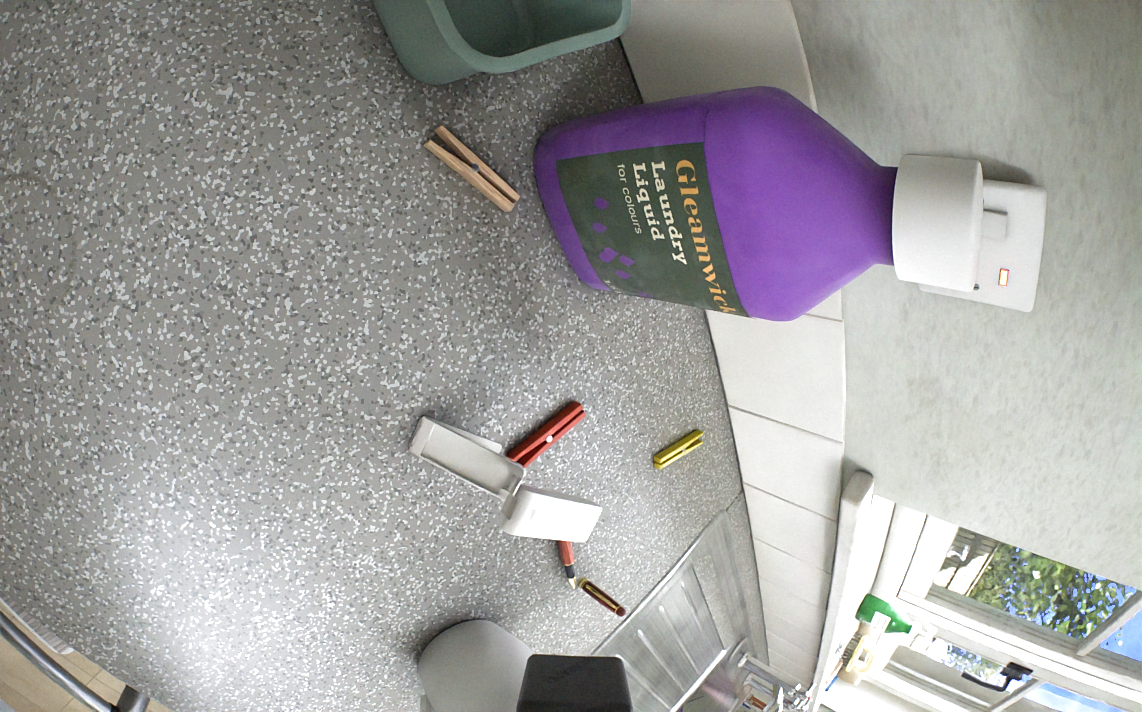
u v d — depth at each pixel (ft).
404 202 0.859
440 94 0.842
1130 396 0.587
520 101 0.961
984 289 0.765
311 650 0.891
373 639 1.003
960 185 0.463
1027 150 0.573
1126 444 0.627
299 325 0.780
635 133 0.773
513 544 1.242
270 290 0.730
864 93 0.768
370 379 0.896
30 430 0.443
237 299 0.692
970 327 0.885
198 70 0.533
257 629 0.795
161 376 0.618
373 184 0.809
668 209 0.796
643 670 1.995
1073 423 0.745
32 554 0.438
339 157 0.753
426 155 0.862
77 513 0.515
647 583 1.749
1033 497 0.928
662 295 0.994
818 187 0.603
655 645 1.990
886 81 0.716
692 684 2.511
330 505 0.883
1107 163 0.448
